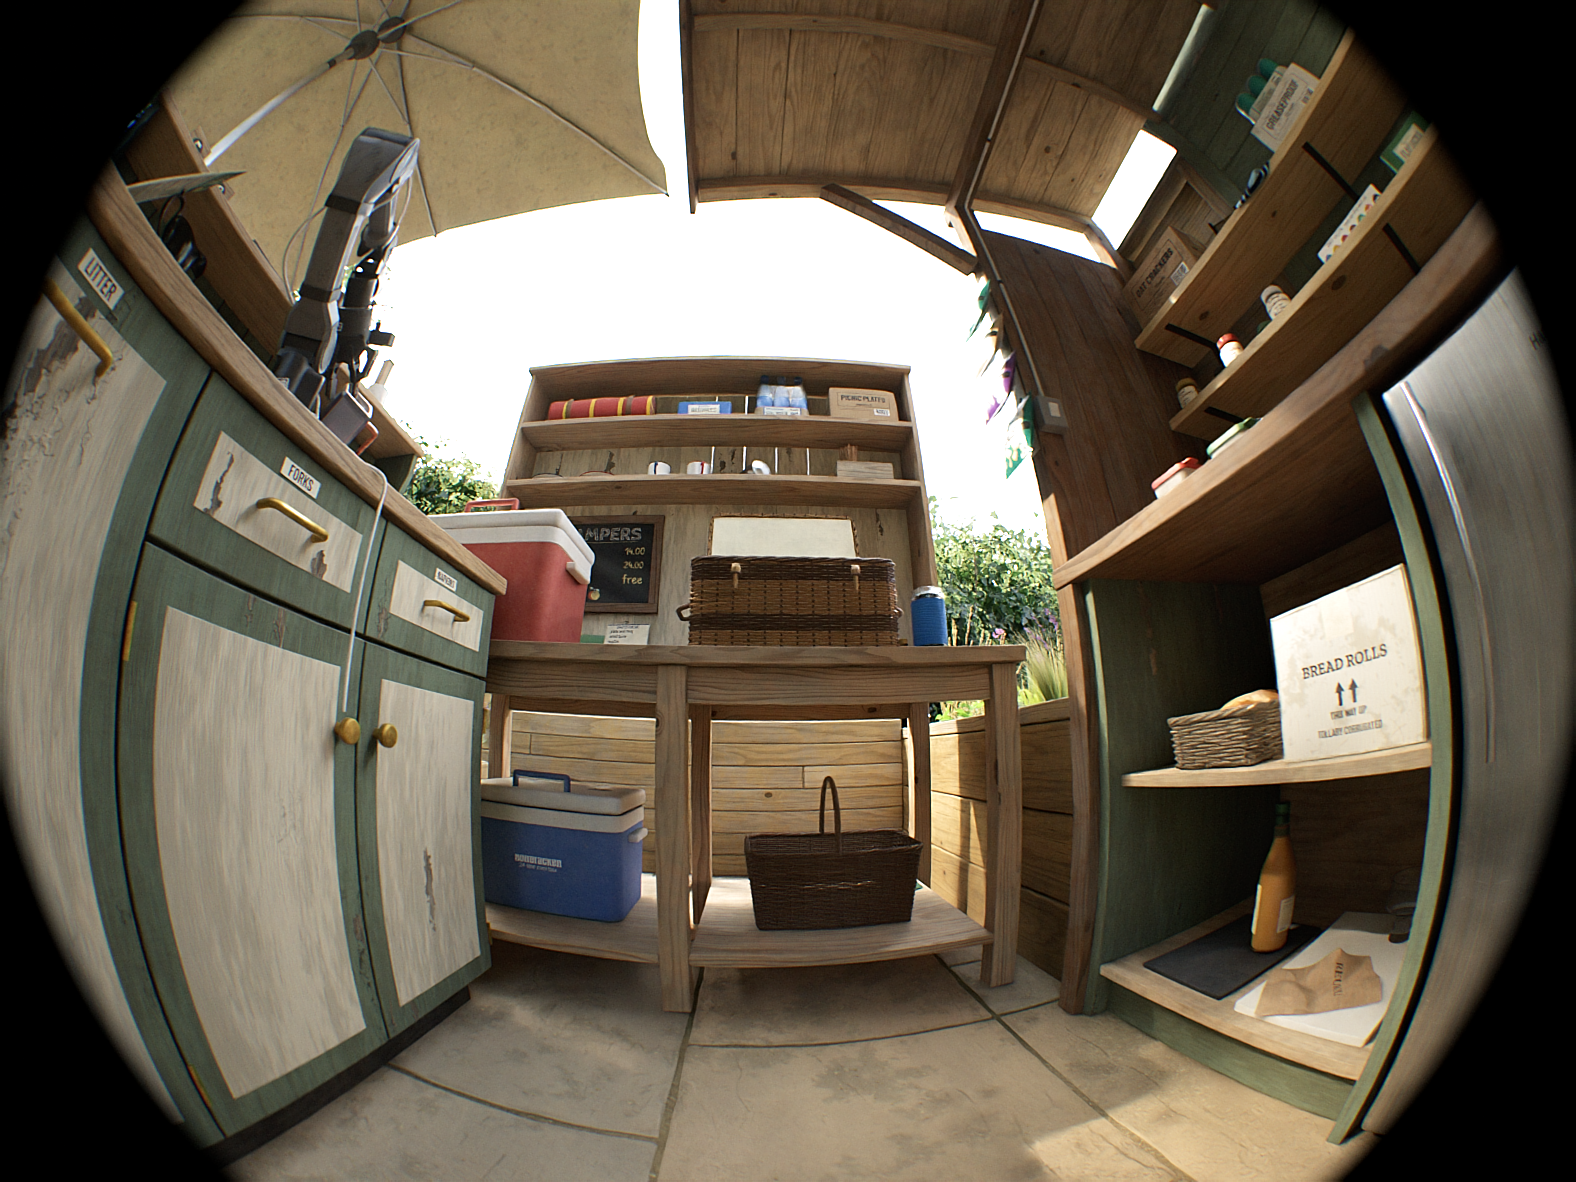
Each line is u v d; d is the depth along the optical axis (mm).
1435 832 132
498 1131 327
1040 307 1140
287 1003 230
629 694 1011
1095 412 1041
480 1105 371
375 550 558
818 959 858
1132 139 958
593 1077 528
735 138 1087
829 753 2212
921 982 932
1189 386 952
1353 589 332
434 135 990
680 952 847
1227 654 833
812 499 1807
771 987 953
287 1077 160
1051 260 1227
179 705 215
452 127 991
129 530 154
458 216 1314
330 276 365
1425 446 172
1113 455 1008
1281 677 451
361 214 334
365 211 337
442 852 666
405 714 623
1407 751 209
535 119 1082
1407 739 226
